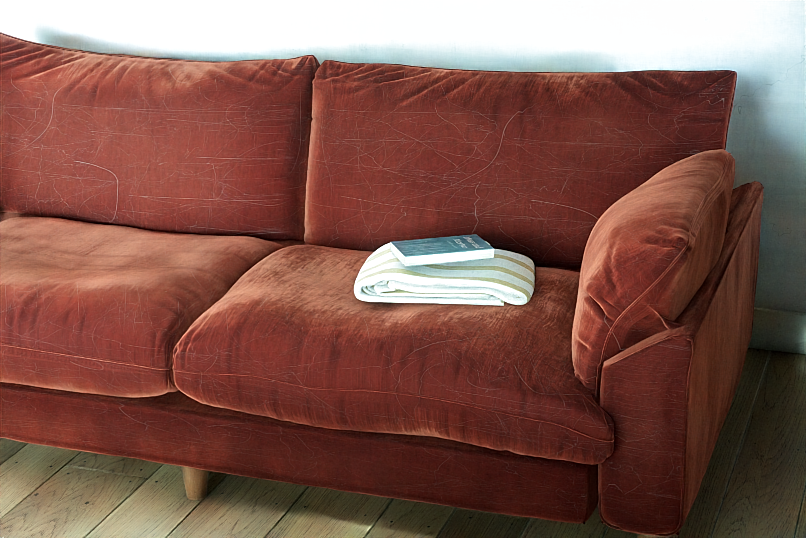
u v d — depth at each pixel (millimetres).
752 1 3950
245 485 3508
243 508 3406
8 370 3424
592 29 4109
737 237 3464
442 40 4256
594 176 3576
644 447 3008
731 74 3548
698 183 3160
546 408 3013
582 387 3057
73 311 3349
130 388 3332
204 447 3351
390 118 3709
